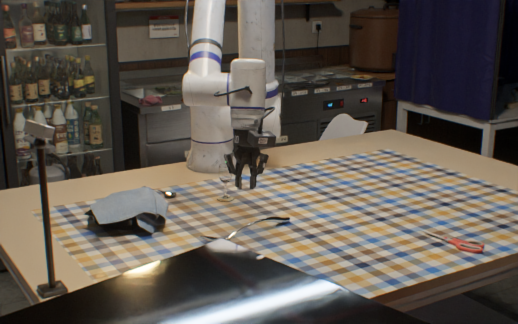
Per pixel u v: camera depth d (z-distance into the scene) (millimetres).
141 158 4053
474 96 4319
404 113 4965
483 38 4191
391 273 1827
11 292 3655
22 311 1046
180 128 4120
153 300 1081
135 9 4348
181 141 4116
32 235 2074
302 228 2130
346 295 1098
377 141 3151
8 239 2044
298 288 1121
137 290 1113
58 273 1824
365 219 2205
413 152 2973
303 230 2114
